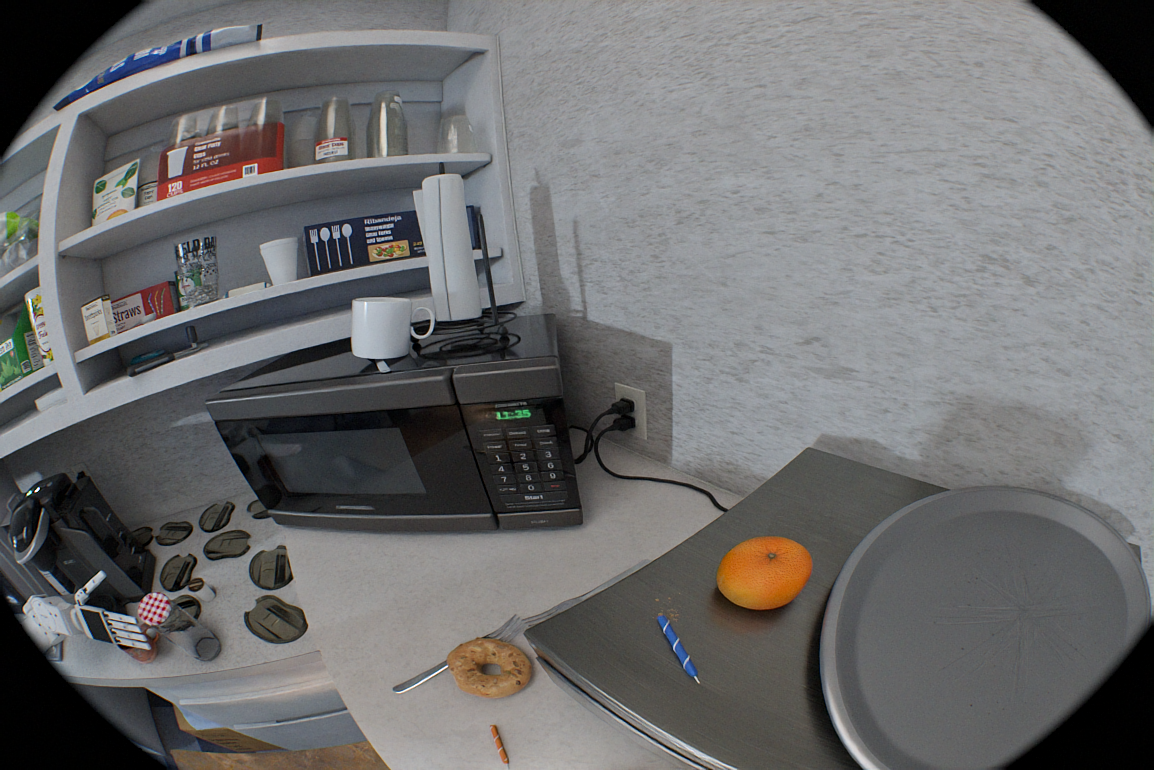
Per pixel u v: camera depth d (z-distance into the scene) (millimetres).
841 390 426
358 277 674
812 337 435
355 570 469
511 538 554
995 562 177
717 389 576
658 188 515
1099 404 164
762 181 398
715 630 204
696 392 610
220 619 389
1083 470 181
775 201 399
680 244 530
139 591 336
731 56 321
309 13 431
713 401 590
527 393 463
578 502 542
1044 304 204
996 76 111
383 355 519
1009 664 76
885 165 280
